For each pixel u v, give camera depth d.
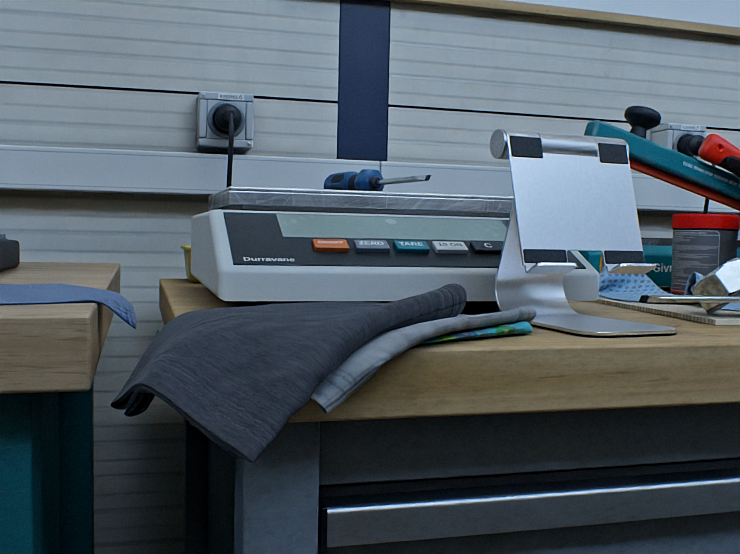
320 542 0.497
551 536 0.563
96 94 1.160
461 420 0.529
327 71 1.247
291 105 1.235
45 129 1.144
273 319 0.451
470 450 0.532
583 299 0.699
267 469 0.481
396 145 1.282
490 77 1.318
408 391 0.470
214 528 0.970
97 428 1.185
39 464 0.479
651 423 0.567
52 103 1.145
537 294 0.667
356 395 0.462
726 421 0.584
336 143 1.256
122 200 1.177
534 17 1.333
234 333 0.438
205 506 1.067
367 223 0.720
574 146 0.620
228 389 0.415
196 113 1.199
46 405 0.869
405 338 0.452
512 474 0.555
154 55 1.179
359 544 0.503
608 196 0.622
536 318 0.620
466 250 0.694
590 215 0.611
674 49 1.406
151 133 1.183
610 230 0.616
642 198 1.358
